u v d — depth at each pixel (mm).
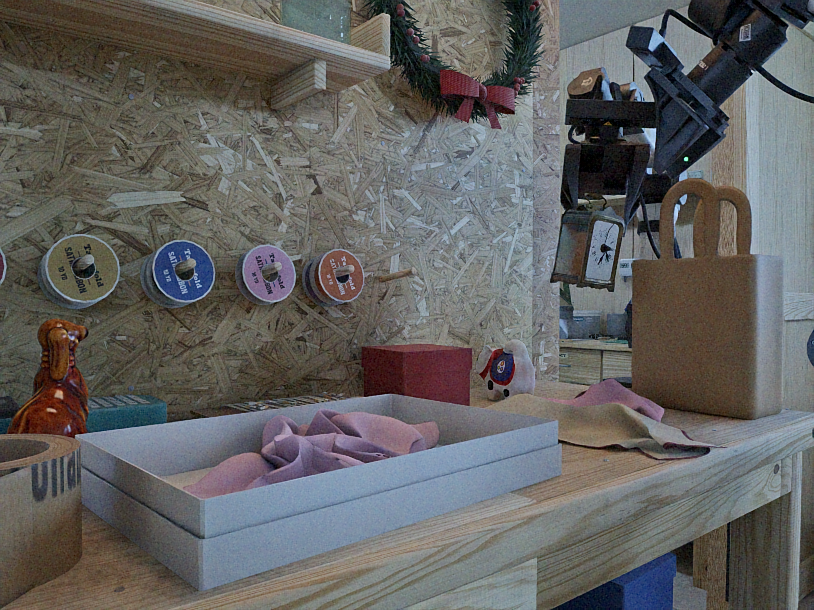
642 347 1021
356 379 1070
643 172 902
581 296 3445
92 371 813
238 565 384
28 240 766
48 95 777
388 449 581
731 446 733
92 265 764
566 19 3138
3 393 750
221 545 377
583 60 3420
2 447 433
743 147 1908
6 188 750
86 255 731
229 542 380
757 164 1951
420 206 1153
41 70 771
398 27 1041
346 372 1057
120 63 829
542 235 1404
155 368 863
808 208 2270
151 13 729
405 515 478
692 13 814
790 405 2182
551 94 1419
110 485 475
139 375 850
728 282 912
